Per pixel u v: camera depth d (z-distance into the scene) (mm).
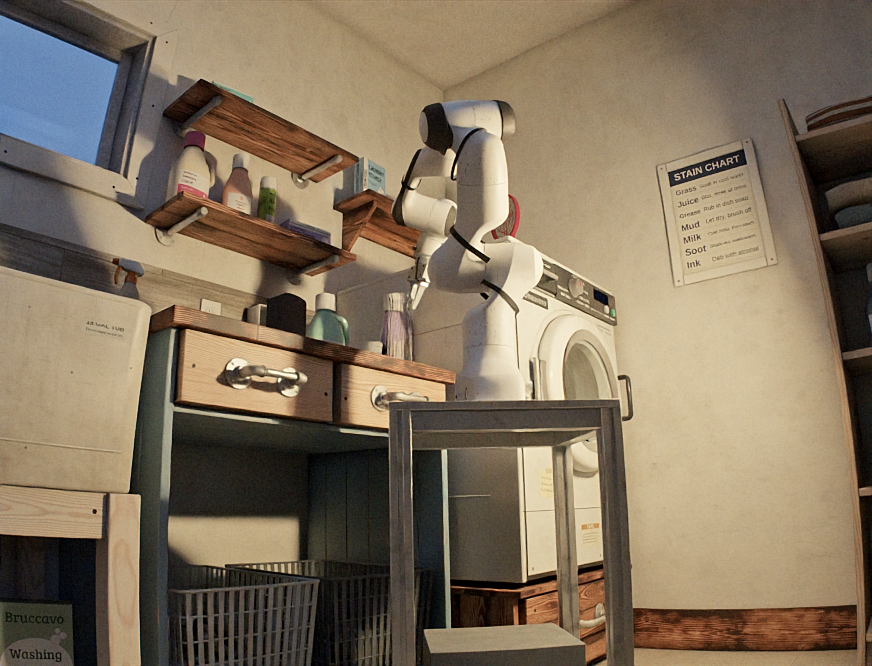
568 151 2652
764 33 2160
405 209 1722
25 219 1523
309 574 2013
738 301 2084
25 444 906
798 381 1907
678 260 2233
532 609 1608
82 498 972
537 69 2845
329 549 1975
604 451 1159
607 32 2630
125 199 1753
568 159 2645
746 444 1978
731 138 2194
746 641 1821
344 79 2639
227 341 1277
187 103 1862
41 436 929
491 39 2831
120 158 1800
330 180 2467
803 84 2039
